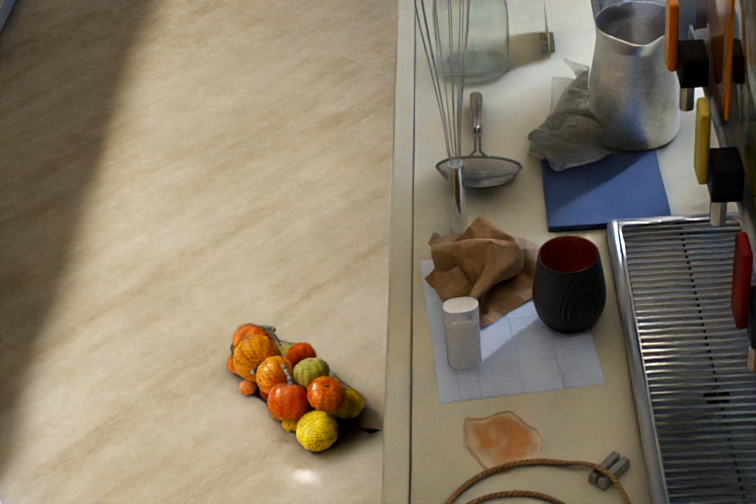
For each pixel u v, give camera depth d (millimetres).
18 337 3118
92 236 3396
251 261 3270
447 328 1536
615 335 1594
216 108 3817
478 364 1569
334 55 3994
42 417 2909
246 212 3426
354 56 3981
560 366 1560
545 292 1561
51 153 3702
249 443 2804
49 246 3377
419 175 1872
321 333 3051
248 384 2871
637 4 1865
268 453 2778
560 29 2151
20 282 3274
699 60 1465
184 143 3691
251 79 3924
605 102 1847
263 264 3258
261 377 2817
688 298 1600
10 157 3702
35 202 3528
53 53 4129
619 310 1627
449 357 1562
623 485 1416
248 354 2852
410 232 1775
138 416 2889
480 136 1914
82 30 4227
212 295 3182
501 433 1485
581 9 2195
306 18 4180
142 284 3234
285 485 2707
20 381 3002
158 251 3328
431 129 1958
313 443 2741
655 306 1593
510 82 2040
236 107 3813
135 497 2712
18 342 3104
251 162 3596
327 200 3439
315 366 2784
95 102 3890
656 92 1825
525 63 2079
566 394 1525
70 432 2868
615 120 1853
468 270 1649
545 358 1572
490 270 1612
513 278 1678
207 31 4163
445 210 1806
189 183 3543
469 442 1479
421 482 1440
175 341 3067
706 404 1462
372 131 3668
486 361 1575
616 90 1828
